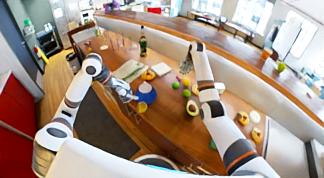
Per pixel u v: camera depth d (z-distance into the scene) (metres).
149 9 4.627
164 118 0.566
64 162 0.065
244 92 0.667
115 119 1.309
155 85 0.739
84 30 1.641
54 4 1.525
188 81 0.716
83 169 0.068
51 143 0.101
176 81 0.785
